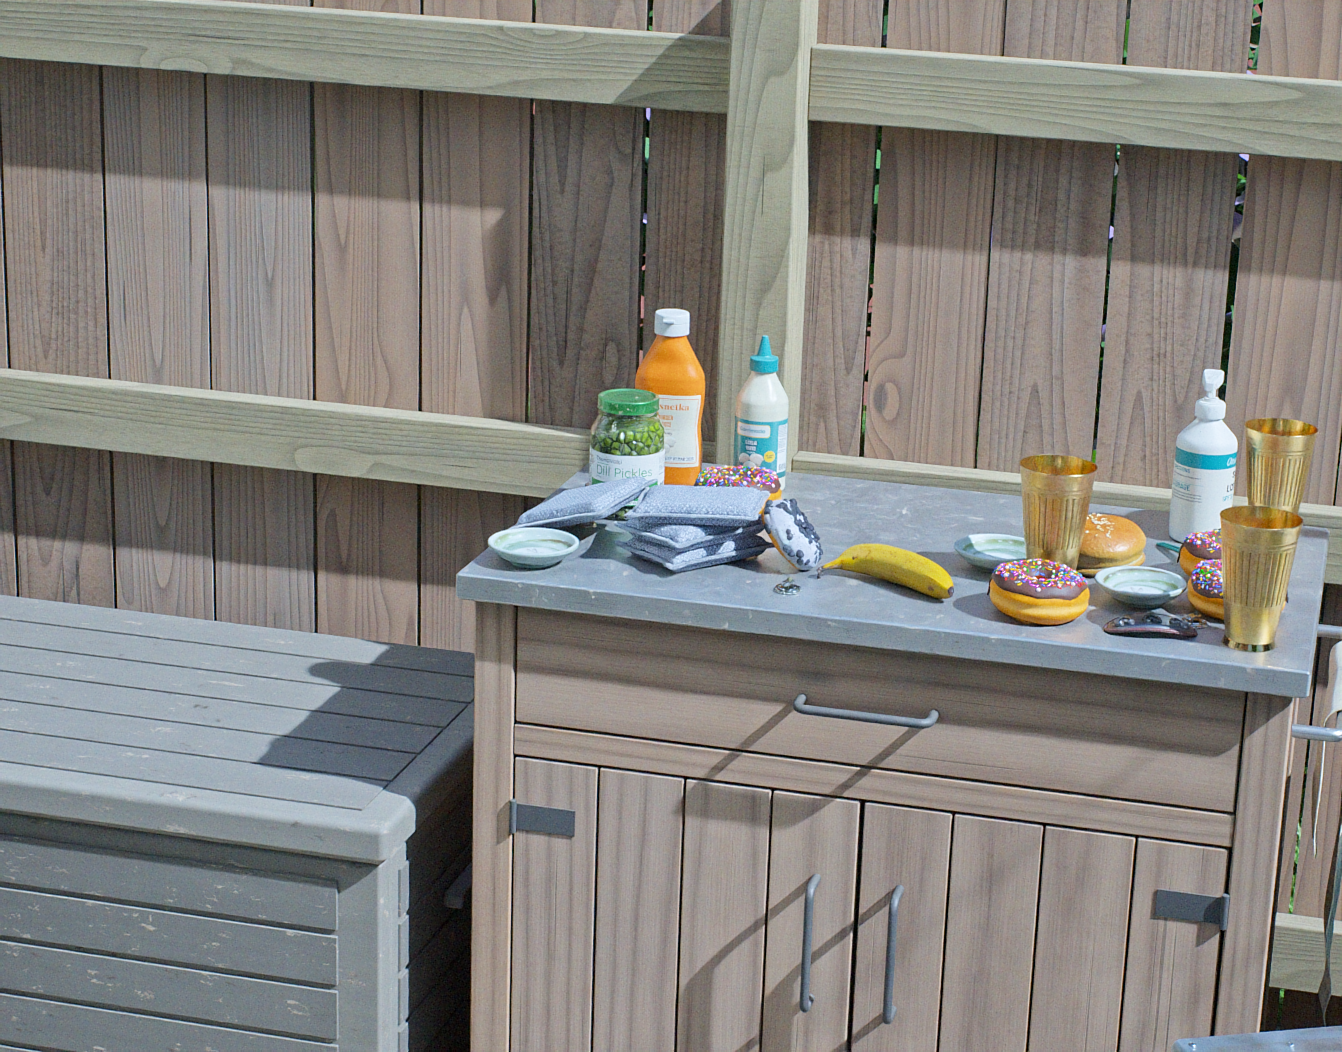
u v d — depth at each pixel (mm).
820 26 3239
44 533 3669
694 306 3372
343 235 3452
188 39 3386
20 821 2984
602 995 2936
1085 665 2685
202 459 3541
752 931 2873
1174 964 2774
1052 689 2723
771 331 3262
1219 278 3212
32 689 3205
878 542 2985
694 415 3139
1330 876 3022
